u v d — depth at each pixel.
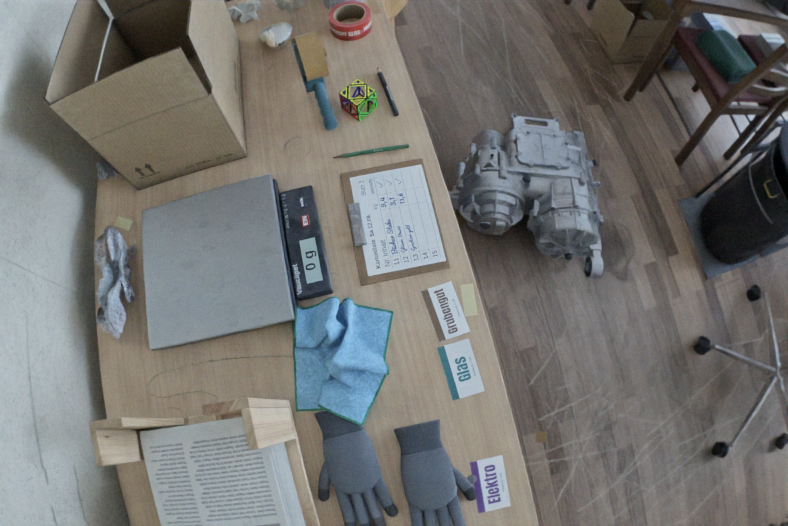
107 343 0.810
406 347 0.812
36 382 0.618
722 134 1.844
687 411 1.457
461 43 1.969
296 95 0.981
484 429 0.766
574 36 2.004
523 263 1.643
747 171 1.339
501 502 0.724
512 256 1.651
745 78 1.183
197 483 0.620
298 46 0.840
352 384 0.774
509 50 1.959
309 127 0.953
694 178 1.760
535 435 1.456
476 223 1.518
